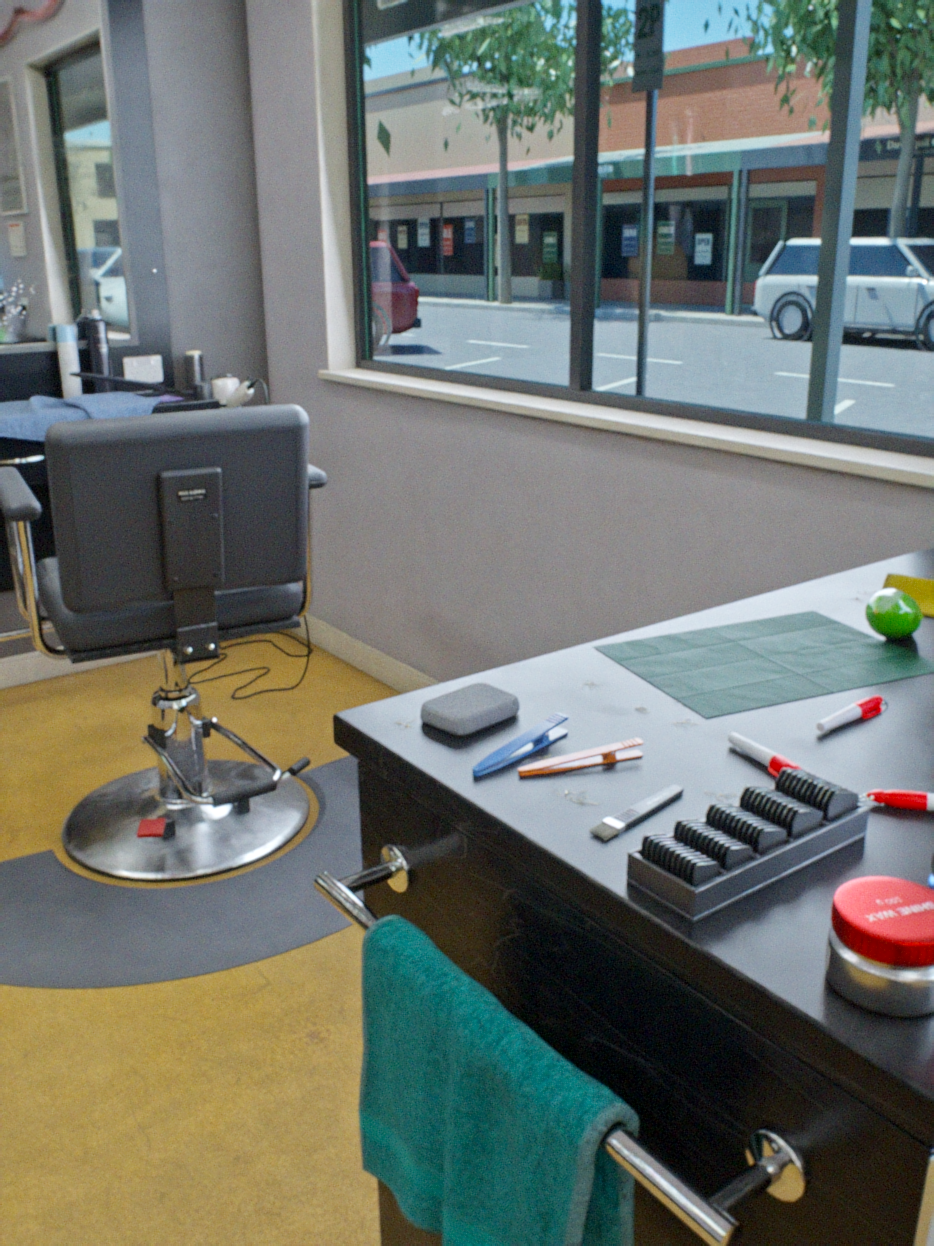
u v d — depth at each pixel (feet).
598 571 8.188
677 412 7.637
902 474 5.909
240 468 6.783
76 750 9.633
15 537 7.728
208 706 10.540
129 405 9.971
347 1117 5.528
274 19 10.358
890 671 3.642
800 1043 2.042
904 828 2.668
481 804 2.808
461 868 2.916
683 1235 2.448
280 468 6.905
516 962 2.788
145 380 11.028
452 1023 2.558
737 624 4.107
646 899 2.392
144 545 6.730
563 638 8.680
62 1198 5.048
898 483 6.030
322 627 11.938
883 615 3.788
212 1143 5.367
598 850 2.588
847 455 6.264
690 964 2.250
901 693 3.470
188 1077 5.803
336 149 10.260
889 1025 1.992
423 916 3.141
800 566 6.682
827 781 2.652
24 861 7.805
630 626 8.023
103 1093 5.691
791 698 3.434
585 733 3.210
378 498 10.541
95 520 6.516
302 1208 4.995
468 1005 2.531
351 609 11.418
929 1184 1.847
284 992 6.471
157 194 10.654
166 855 7.780
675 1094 2.373
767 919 2.315
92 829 8.134
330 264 10.527
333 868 7.696
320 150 10.170
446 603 9.942
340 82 10.112
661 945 2.313
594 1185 2.370
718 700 3.425
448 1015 2.572
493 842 2.764
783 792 2.661
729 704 3.394
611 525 7.974
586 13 7.585
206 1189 5.099
